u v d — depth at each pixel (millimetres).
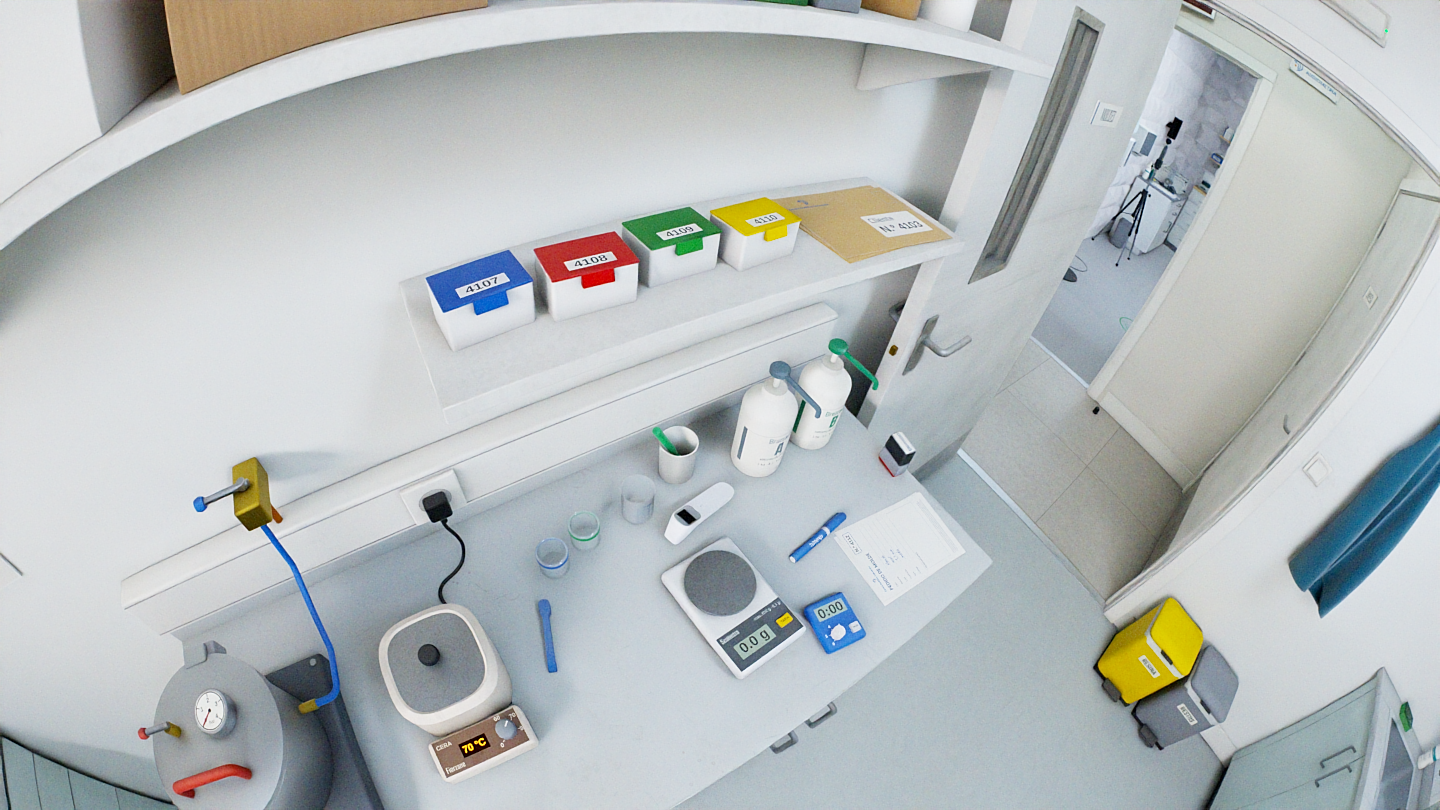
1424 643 543
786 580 869
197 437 477
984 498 2177
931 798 1365
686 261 573
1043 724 1527
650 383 853
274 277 443
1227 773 1213
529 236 610
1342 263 1242
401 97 411
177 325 391
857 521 959
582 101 525
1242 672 1273
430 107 436
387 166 450
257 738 414
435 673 592
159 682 622
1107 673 1608
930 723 1535
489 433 751
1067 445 2458
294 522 607
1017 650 1720
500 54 438
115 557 455
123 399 379
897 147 860
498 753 594
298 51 189
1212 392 2080
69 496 364
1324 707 921
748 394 915
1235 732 1293
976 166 801
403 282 540
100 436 373
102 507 411
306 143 381
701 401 967
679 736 687
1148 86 1043
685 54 546
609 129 569
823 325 1026
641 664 752
